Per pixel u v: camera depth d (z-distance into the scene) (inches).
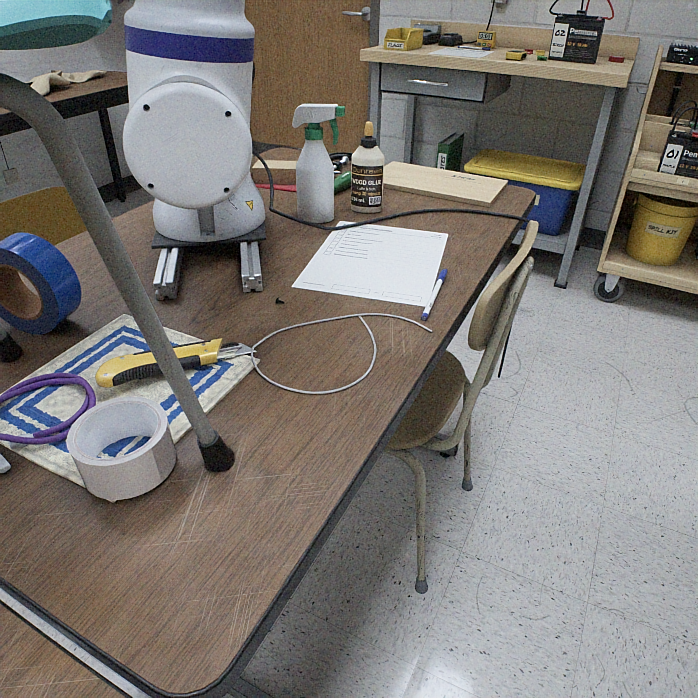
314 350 27.40
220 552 17.82
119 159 124.50
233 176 26.18
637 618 44.76
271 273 34.19
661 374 73.19
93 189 13.69
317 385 25.12
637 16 83.64
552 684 40.44
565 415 66.16
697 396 69.35
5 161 100.03
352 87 117.18
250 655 15.80
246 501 19.59
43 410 23.13
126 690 39.60
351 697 39.71
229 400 24.16
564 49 79.13
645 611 45.26
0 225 43.41
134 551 17.75
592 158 79.91
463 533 52.04
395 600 46.29
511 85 98.40
